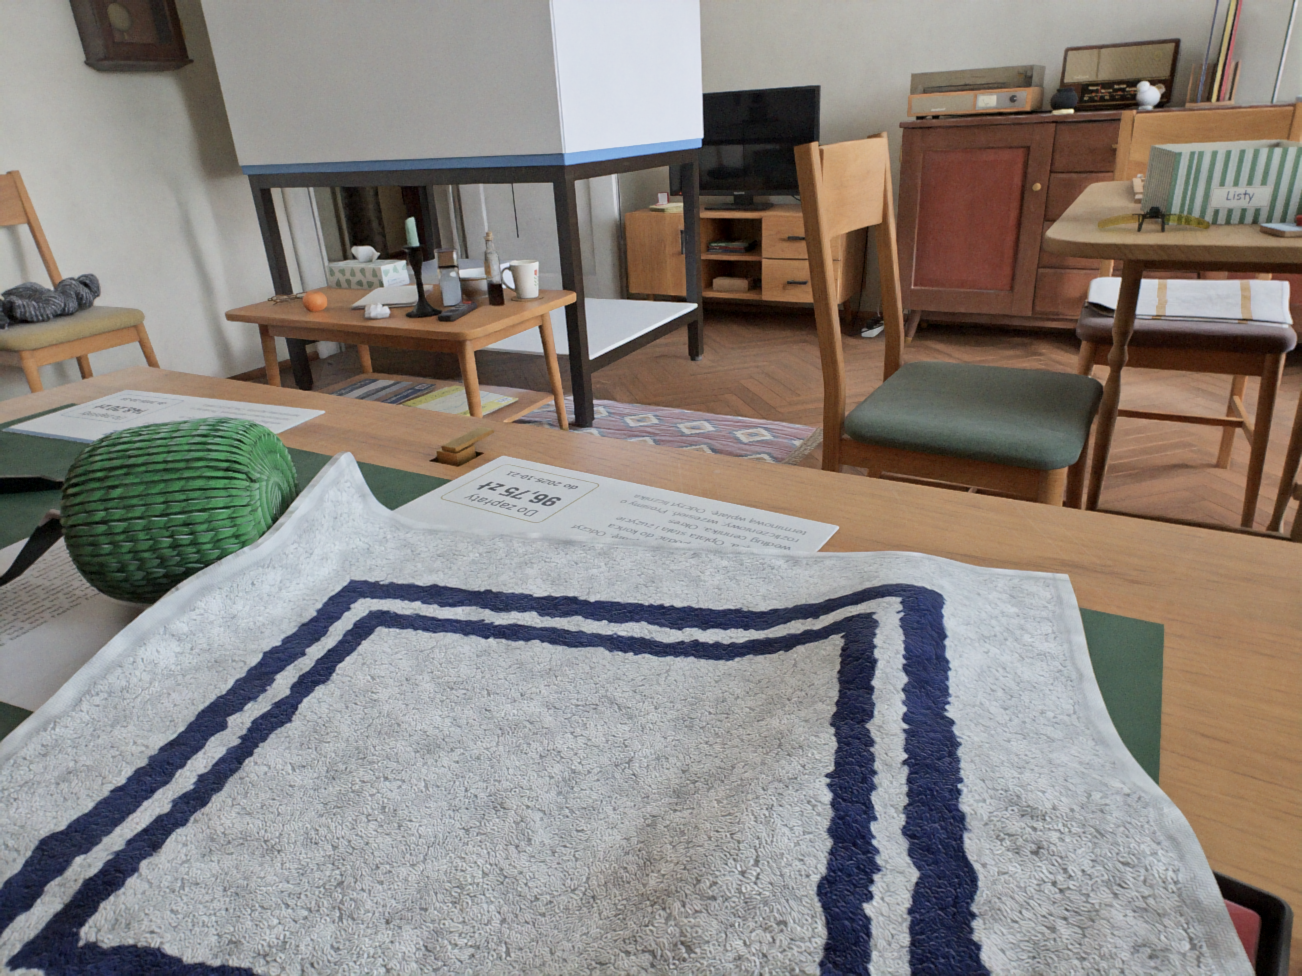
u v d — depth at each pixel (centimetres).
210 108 324.0
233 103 291.6
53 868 22.5
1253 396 271.6
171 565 32.8
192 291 329.1
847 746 23.0
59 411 63.7
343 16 257.0
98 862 22.6
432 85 251.5
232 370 349.0
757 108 363.9
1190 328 178.1
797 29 365.5
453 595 34.9
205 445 33.0
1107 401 159.5
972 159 311.6
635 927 19.2
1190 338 177.5
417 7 244.0
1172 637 30.4
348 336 232.8
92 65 284.9
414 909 20.9
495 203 431.9
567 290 258.7
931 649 26.9
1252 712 26.6
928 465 136.7
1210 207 115.9
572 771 25.1
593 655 30.4
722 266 411.0
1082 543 37.1
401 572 36.9
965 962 17.3
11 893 21.9
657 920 19.1
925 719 24.0
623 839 22.2
